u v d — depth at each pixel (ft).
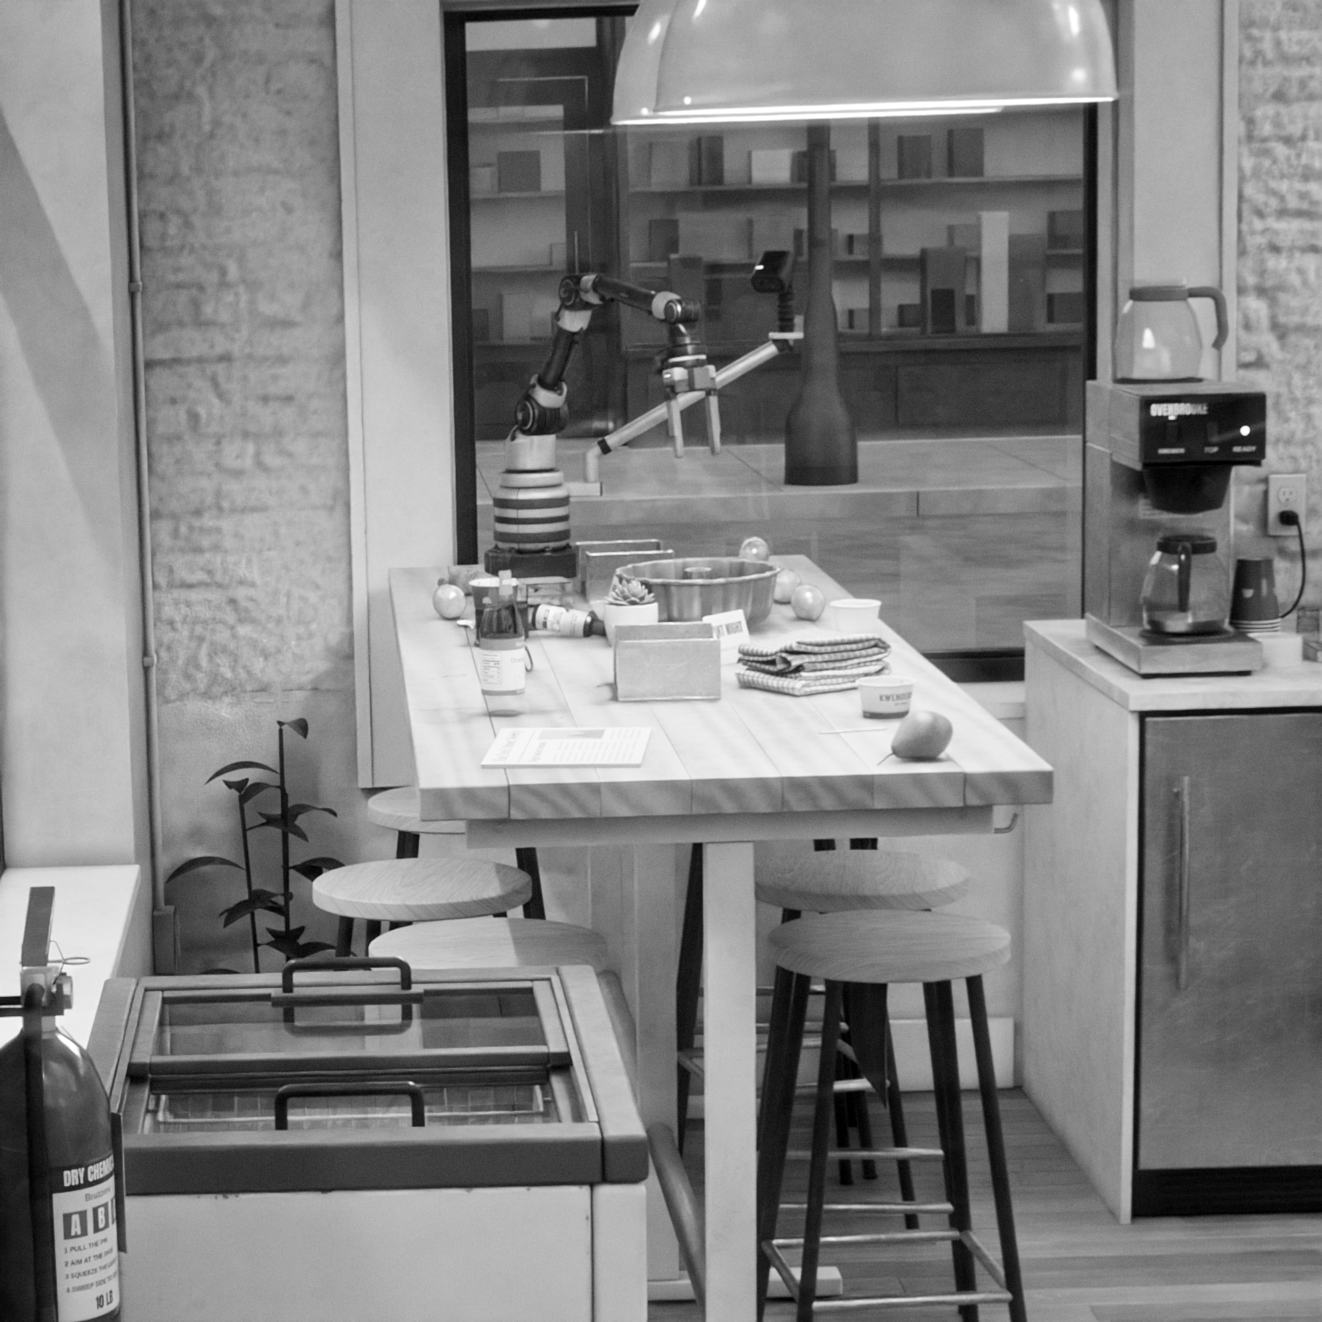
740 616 17.558
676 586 18.240
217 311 21.986
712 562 18.983
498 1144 11.669
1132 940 19.438
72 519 20.338
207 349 22.050
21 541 20.377
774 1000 18.004
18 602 20.448
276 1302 11.823
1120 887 19.515
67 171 19.953
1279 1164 19.645
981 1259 16.383
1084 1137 20.678
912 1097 22.549
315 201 21.850
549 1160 11.671
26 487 20.315
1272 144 21.488
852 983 19.155
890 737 15.145
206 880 22.739
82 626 20.457
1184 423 19.227
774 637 18.296
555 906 22.661
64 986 11.095
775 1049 17.267
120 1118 11.274
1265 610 20.265
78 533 20.352
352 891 17.424
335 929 22.735
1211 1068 19.557
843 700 16.180
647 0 16.777
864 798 14.336
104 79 19.926
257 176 21.844
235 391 22.092
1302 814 19.255
